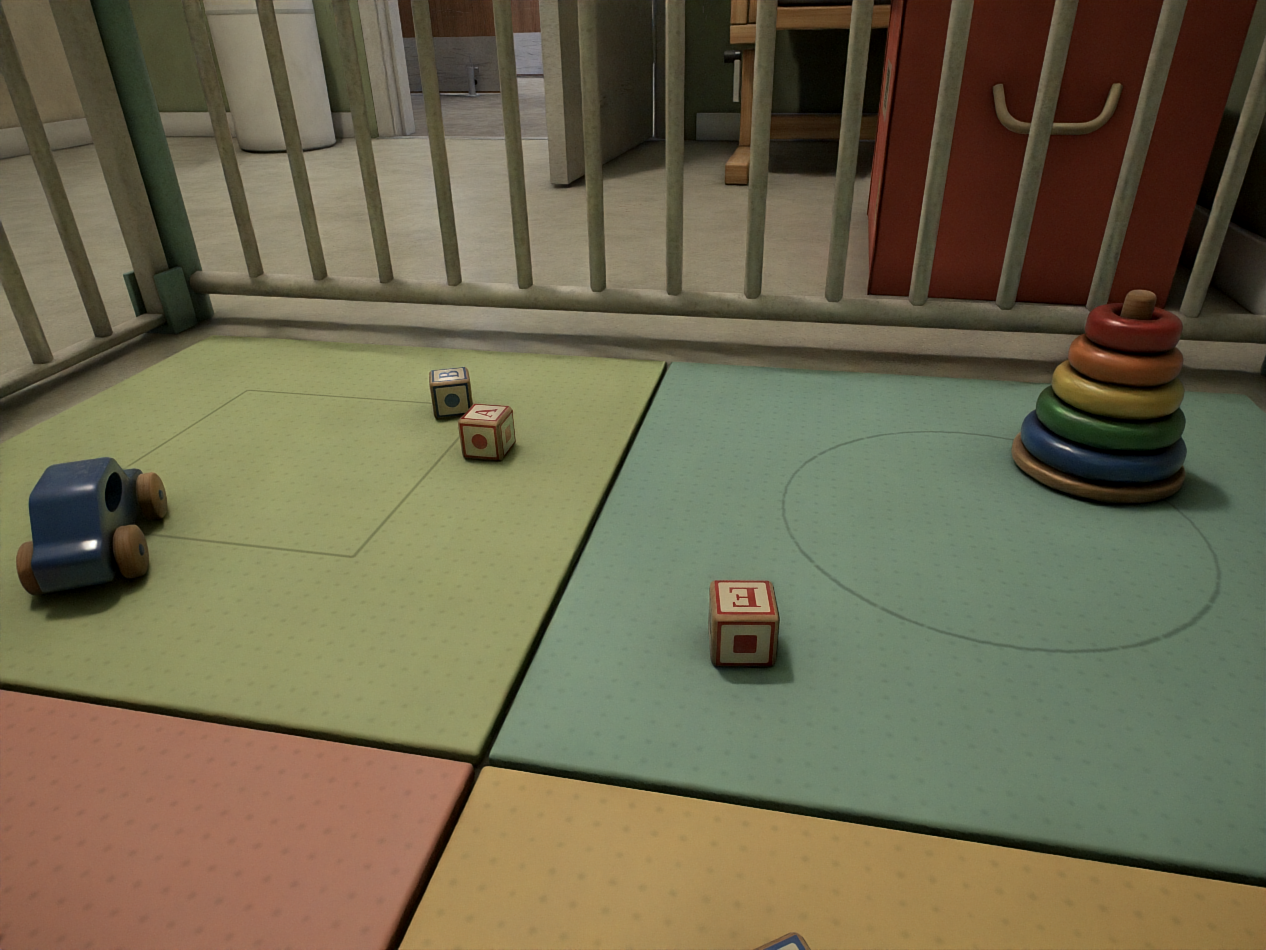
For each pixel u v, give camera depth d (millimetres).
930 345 883
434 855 345
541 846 343
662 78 2371
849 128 759
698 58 2326
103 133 859
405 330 957
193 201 1703
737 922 312
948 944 303
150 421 722
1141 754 379
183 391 781
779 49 2275
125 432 704
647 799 362
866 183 1749
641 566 517
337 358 852
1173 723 396
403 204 1634
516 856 339
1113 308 570
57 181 808
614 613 477
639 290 880
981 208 970
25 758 389
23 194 1813
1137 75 873
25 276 1200
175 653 453
